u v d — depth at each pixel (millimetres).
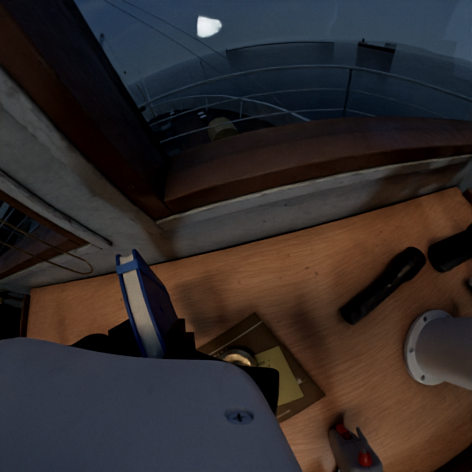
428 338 120
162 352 83
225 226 238
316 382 162
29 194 100
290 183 173
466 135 123
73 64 51
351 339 180
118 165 112
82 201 139
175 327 90
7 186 78
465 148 122
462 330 80
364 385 139
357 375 151
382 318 181
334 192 206
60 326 278
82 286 325
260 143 176
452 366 70
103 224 180
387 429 90
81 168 100
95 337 64
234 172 159
